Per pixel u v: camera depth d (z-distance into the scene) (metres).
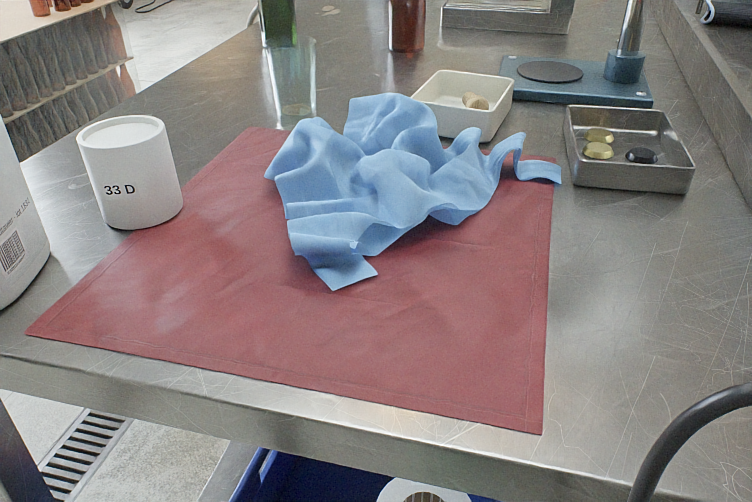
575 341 0.410
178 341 0.410
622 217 0.544
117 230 0.528
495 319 0.428
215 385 0.378
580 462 0.331
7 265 0.433
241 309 0.438
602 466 0.328
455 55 0.951
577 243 0.509
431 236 0.517
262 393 0.372
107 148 0.481
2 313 0.436
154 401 0.386
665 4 1.060
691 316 0.431
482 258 0.490
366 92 0.813
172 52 3.857
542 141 0.680
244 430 0.379
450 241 0.511
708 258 0.490
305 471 1.057
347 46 0.994
